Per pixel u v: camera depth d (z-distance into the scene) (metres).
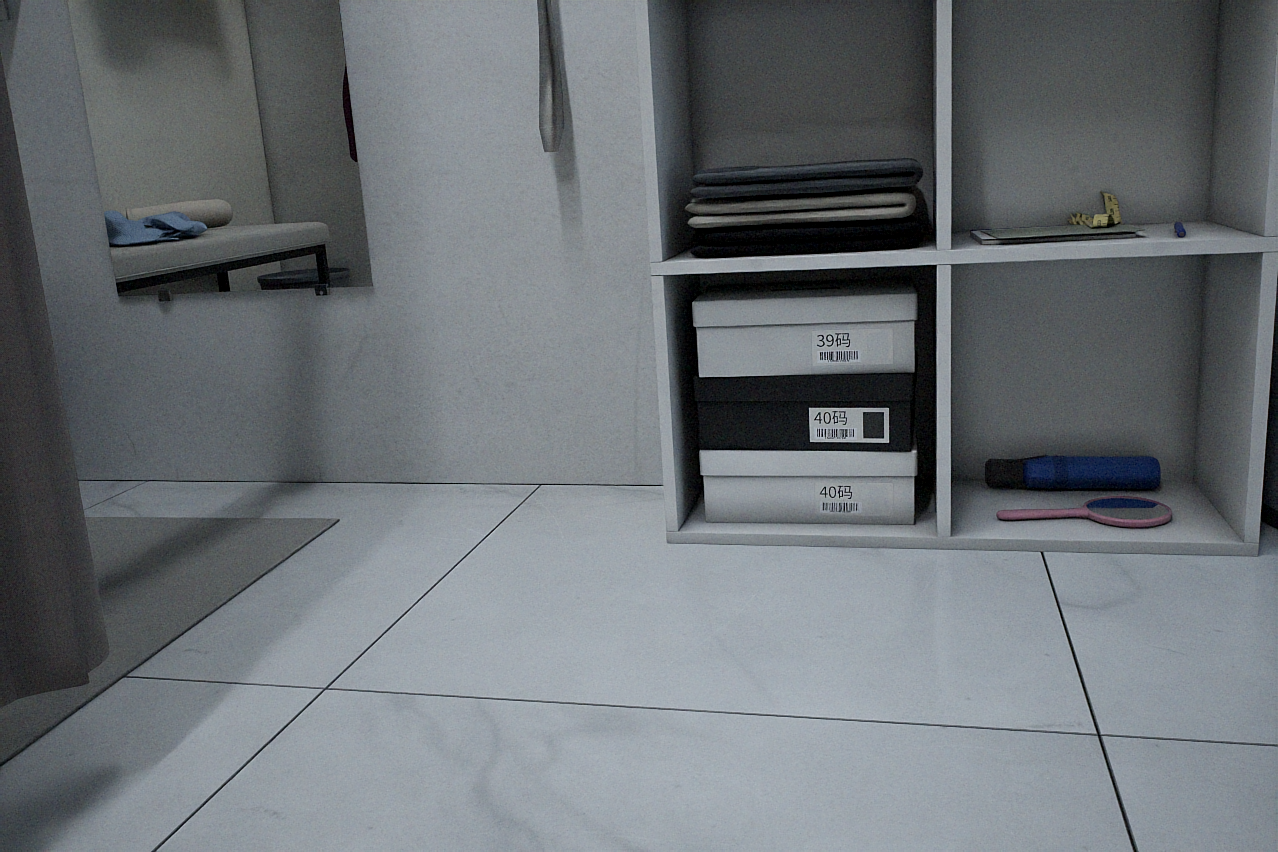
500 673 1.243
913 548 1.534
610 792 0.997
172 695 1.242
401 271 1.921
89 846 0.967
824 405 1.561
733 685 1.180
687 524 1.641
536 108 1.796
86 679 0.988
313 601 1.489
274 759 1.091
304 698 1.214
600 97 1.767
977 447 1.751
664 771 1.025
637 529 1.688
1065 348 1.684
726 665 1.226
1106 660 1.180
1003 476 1.681
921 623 1.299
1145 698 1.097
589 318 1.860
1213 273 1.564
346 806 1.002
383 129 1.866
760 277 1.768
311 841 0.953
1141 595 1.335
